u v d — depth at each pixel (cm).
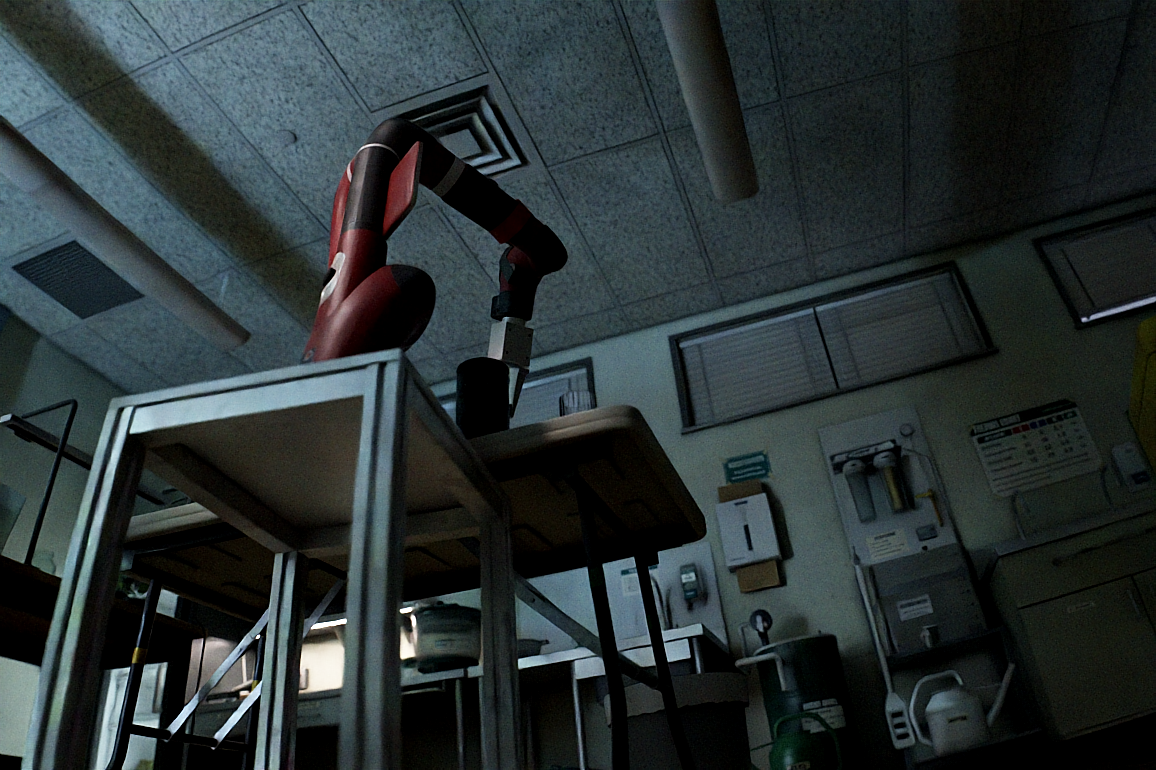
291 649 99.5
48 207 272.1
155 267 314.6
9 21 243.4
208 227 350.4
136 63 272.4
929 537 367.5
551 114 337.7
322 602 149.2
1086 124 397.4
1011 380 409.5
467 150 344.0
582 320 466.5
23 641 186.5
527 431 120.4
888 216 434.9
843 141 381.3
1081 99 381.4
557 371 480.2
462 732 308.9
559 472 119.9
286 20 274.4
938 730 275.9
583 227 400.8
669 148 366.1
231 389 78.2
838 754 273.6
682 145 366.3
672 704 135.1
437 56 302.3
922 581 324.9
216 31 270.7
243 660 386.9
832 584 369.7
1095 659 267.7
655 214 402.2
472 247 398.1
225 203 340.8
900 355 439.8
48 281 354.9
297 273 389.0
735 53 327.7
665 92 338.8
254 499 99.1
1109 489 363.3
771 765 273.4
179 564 141.8
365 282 109.9
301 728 324.8
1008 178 424.3
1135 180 443.9
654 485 144.7
